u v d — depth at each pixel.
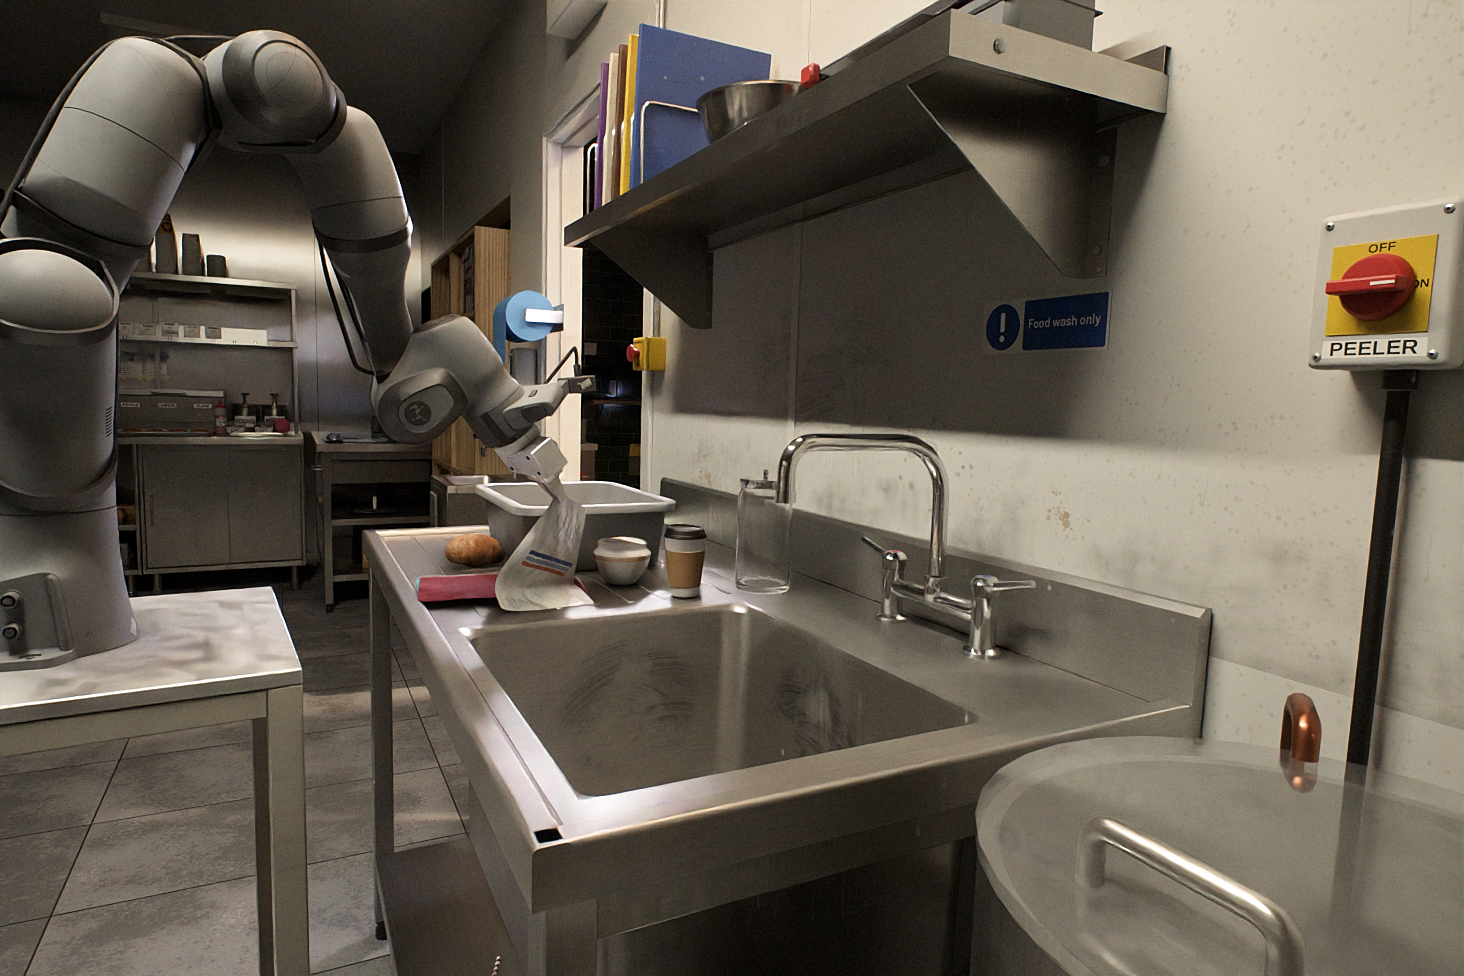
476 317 3.493
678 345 2.034
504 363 2.829
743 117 1.245
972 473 1.171
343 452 4.494
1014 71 0.803
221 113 0.910
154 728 0.764
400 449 4.591
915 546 1.248
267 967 1.172
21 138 4.758
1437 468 0.697
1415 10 0.703
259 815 1.147
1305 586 0.790
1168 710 0.856
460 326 1.106
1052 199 0.961
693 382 1.964
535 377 3.161
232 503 4.824
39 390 0.788
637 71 1.483
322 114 0.920
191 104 0.878
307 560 5.647
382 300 1.141
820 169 1.303
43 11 3.636
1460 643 0.686
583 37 2.609
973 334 1.163
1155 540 0.926
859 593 1.373
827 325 1.474
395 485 5.261
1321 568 0.777
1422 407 0.705
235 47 0.865
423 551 1.640
